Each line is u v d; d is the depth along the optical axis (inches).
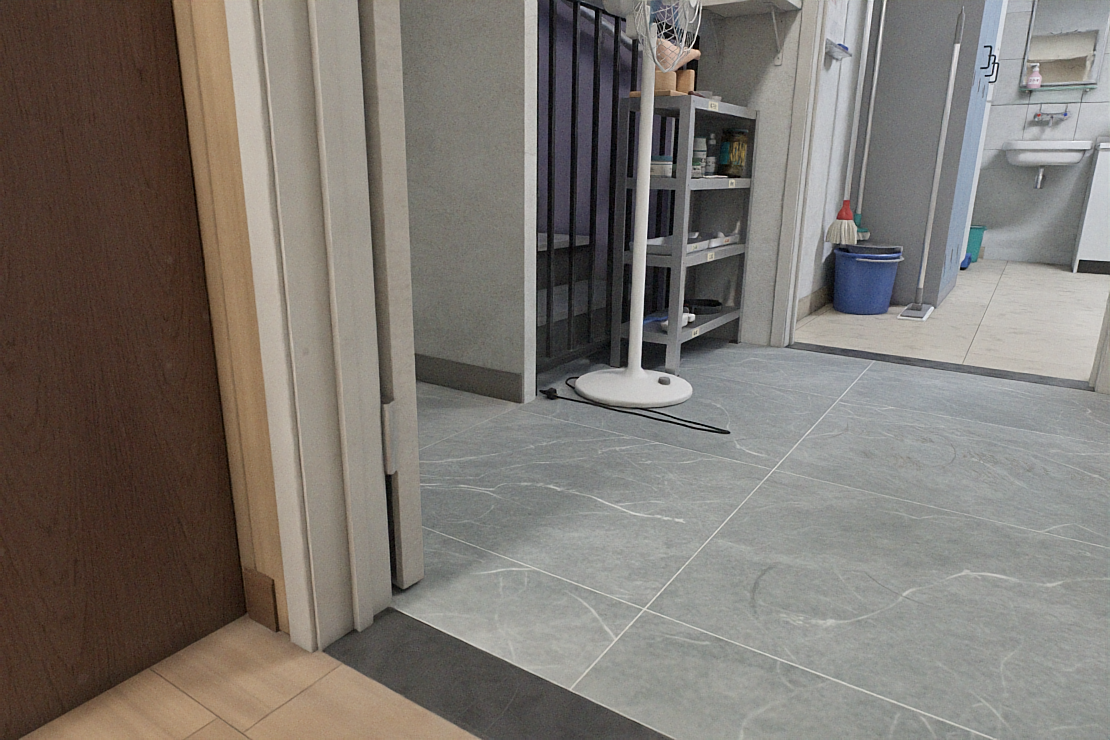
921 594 41.86
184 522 35.21
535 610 39.83
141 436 32.76
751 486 55.92
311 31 29.91
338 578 36.40
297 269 31.39
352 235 33.62
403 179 35.87
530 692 33.48
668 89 79.55
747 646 37.06
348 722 31.63
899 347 101.37
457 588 41.82
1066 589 42.57
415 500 40.55
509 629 38.16
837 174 126.12
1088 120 190.01
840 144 124.46
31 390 28.75
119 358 31.39
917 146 126.64
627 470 58.58
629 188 88.52
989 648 37.16
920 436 67.08
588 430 67.44
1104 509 52.87
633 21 69.64
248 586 38.11
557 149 113.12
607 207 110.54
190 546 35.69
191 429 34.73
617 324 87.48
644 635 37.82
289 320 31.57
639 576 43.31
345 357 33.85
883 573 44.00
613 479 56.83
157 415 33.22
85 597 31.83
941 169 125.42
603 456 61.37
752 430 68.03
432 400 75.50
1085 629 38.83
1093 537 48.75
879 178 131.09
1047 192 198.40
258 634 37.47
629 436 66.06
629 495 54.08
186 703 32.61
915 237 130.00
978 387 82.80
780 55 91.93
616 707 32.73
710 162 95.87
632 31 69.90
